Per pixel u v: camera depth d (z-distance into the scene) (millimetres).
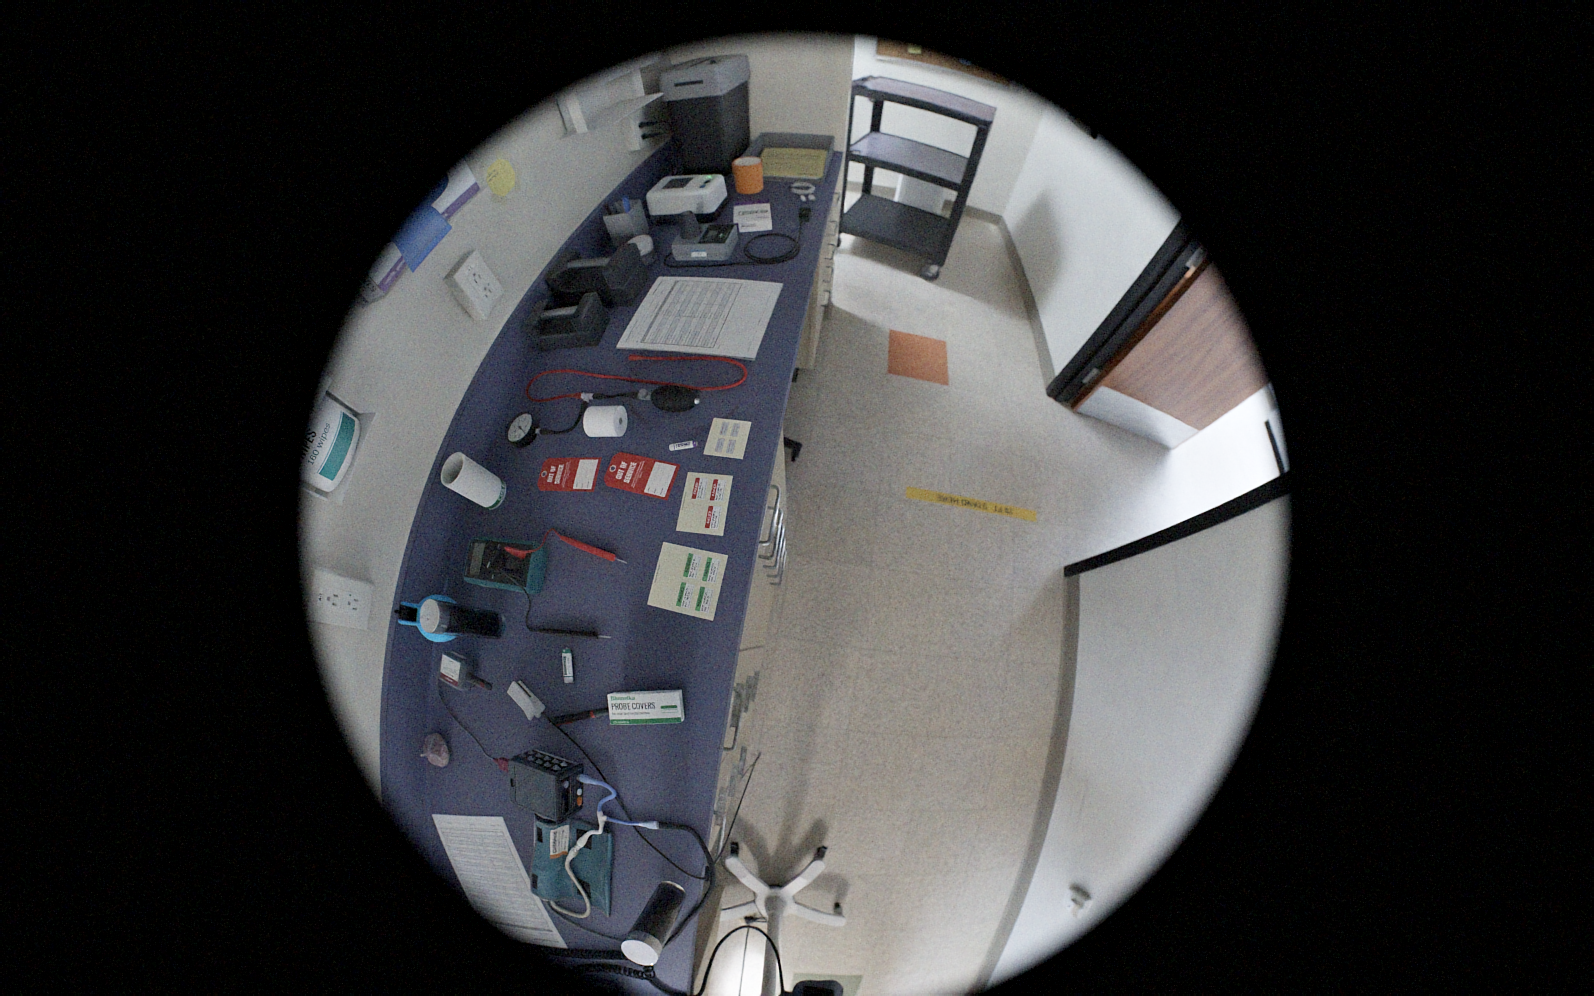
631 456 579
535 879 343
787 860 1120
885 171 2017
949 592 1416
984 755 1231
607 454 581
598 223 695
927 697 1305
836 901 1059
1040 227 1601
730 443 584
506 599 512
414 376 393
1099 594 1182
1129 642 965
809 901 1060
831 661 1346
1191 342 952
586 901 365
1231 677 518
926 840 1135
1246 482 1609
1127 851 621
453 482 445
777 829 1160
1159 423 1486
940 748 1247
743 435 589
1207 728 544
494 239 448
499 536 541
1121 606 1045
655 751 457
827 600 1409
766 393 612
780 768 1232
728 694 484
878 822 1166
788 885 1024
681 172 887
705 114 642
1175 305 851
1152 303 928
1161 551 886
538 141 408
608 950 336
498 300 494
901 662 1343
